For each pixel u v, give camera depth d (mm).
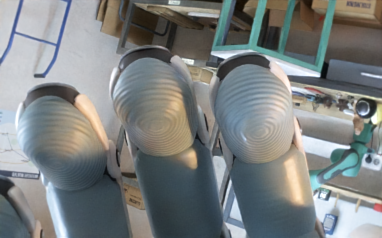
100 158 87
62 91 78
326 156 2885
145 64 80
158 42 3914
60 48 3364
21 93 3190
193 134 94
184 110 83
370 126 2537
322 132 3040
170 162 96
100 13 3491
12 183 75
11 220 71
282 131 85
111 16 3494
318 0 2589
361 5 2438
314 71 2184
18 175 3294
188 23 3488
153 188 99
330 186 2699
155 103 80
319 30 3137
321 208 2936
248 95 78
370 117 2329
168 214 101
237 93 79
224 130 84
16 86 3148
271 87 79
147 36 3821
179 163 96
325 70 2630
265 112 79
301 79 2481
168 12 3278
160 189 99
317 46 3133
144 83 79
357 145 2536
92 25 3542
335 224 2845
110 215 95
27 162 3335
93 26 3551
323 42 2187
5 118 3127
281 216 97
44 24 3217
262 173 94
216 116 83
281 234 98
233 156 98
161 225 103
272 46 3281
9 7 2977
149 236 3710
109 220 95
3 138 3144
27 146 76
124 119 83
